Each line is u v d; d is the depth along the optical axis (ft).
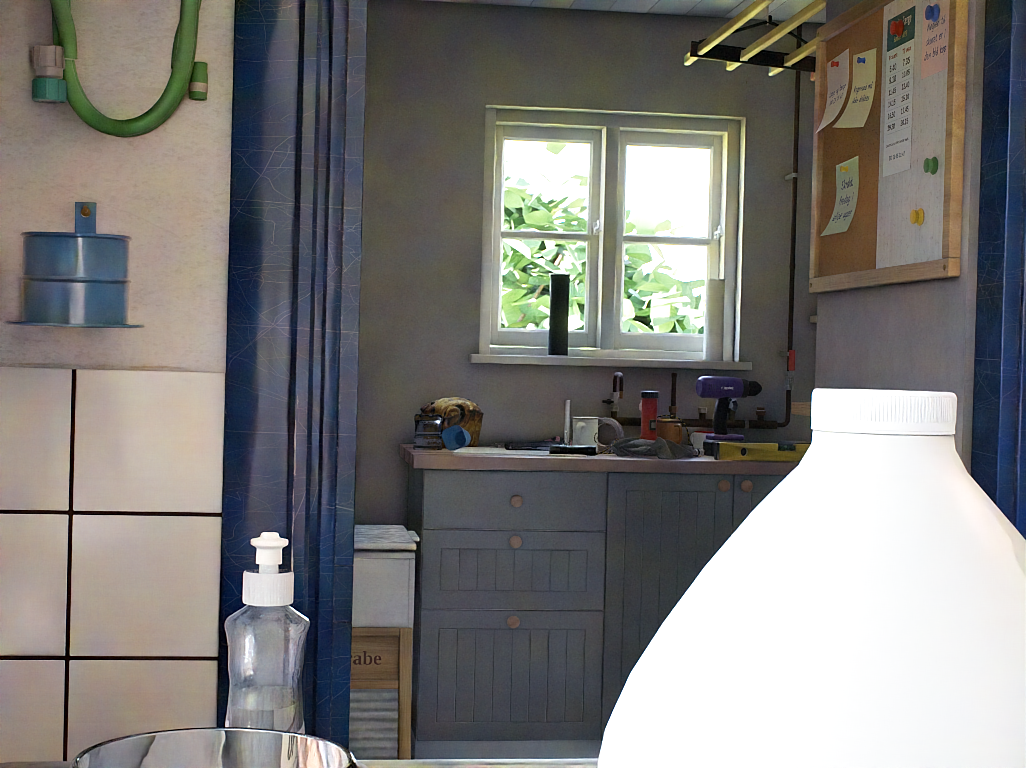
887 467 1.450
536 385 16.402
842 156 7.894
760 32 16.638
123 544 5.731
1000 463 6.134
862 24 7.660
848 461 1.466
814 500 1.456
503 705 14.651
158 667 5.754
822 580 1.393
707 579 1.496
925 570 1.381
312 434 5.793
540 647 14.685
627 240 16.877
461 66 16.246
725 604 1.442
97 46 5.714
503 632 14.639
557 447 14.838
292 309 5.762
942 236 6.574
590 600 14.737
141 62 5.735
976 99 6.445
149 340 5.755
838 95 7.953
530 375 16.393
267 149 5.739
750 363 16.518
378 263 16.174
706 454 15.567
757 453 14.936
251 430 5.751
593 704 14.758
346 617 5.824
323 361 5.784
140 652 5.745
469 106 16.264
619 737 1.480
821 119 8.185
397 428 16.228
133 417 5.727
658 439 14.842
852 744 1.306
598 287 16.836
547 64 16.358
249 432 5.751
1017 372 6.136
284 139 5.743
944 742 1.300
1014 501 6.135
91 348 5.730
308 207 5.752
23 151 5.688
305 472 5.770
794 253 16.417
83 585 5.715
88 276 5.347
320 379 5.794
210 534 5.769
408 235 16.208
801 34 16.392
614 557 14.759
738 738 1.349
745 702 1.363
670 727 1.403
